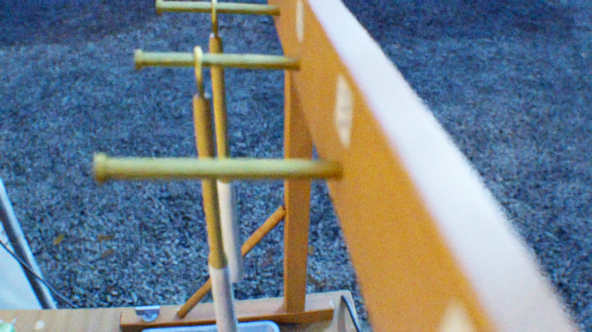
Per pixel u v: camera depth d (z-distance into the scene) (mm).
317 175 137
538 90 2720
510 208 1786
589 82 2849
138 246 1600
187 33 3357
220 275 263
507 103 2550
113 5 3967
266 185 1904
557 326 57
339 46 137
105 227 1668
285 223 459
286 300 514
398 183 90
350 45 137
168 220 1720
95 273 1483
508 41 3414
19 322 517
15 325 513
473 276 65
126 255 1559
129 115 2353
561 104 2568
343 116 130
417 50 3156
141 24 3496
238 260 368
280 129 2263
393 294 96
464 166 87
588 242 1618
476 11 3973
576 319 1327
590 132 2324
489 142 2199
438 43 3296
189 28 3457
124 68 2858
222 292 271
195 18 3593
